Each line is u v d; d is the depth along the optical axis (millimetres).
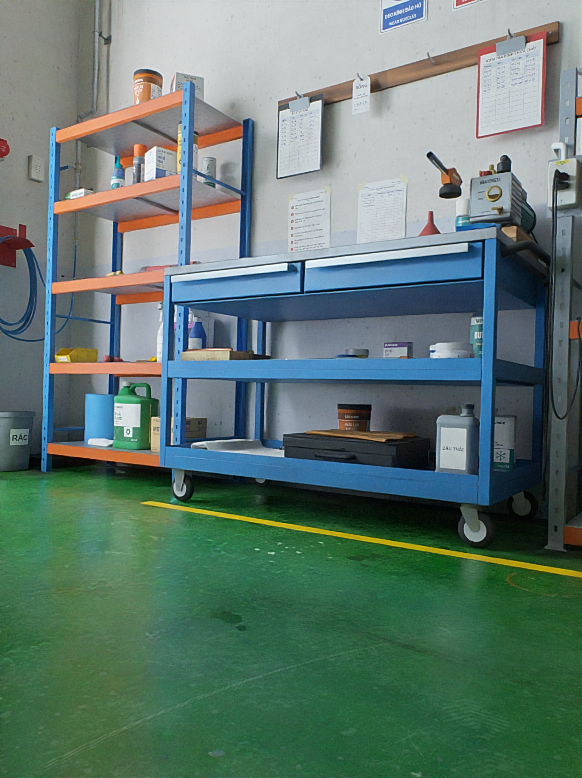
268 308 2332
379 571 1452
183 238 2531
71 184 3565
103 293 3434
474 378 1668
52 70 3448
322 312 2402
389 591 1304
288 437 2073
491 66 2225
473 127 2314
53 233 3007
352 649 1000
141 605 1177
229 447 2406
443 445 1747
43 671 892
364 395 2545
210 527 1876
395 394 2470
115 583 1307
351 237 2589
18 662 919
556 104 2156
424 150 2419
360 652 989
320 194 2673
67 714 776
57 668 903
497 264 1652
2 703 799
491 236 1648
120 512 2068
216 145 3001
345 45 2619
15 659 929
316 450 2017
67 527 1823
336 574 1418
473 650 1009
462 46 2342
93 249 3486
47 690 836
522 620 1153
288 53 2778
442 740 740
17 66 3277
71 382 3574
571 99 1705
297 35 2753
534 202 2191
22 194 3317
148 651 970
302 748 715
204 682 872
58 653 954
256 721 772
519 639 1061
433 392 2384
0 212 3218
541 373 2099
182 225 2563
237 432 2888
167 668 913
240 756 696
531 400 2186
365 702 827
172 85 2835
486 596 1288
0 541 1636
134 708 795
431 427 2386
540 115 2130
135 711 788
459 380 1693
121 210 3094
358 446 1941
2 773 654
